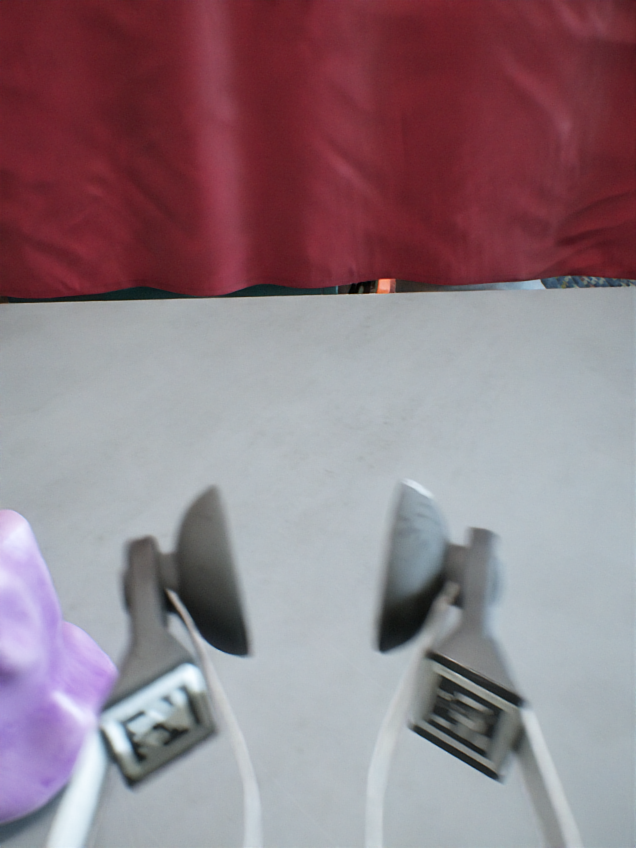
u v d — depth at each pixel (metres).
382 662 0.317
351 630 0.332
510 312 0.599
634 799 0.266
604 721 0.292
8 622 0.234
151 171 0.580
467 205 0.600
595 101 0.560
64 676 0.273
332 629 0.333
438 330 0.575
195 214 0.591
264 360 0.541
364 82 0.549
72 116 0.556
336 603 0.346
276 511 0.401
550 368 0.522
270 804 0.267
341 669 0.315
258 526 0.391
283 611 0.342
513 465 0.430
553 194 0.602
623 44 0.536
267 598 0.349
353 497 0.409
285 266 0.639
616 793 0.268
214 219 0.597
